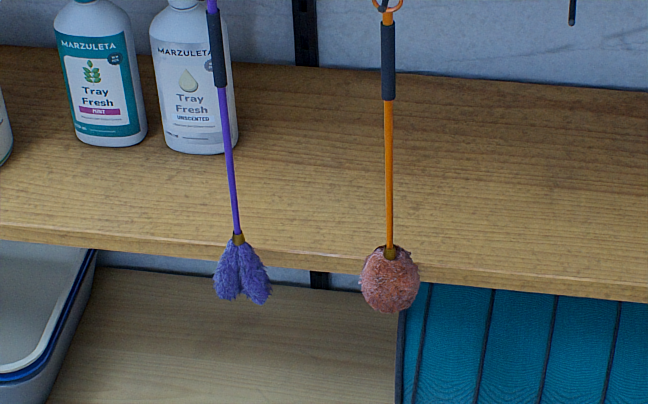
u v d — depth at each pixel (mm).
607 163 1337
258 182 1338
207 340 1656
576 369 1367
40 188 1345
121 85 1331
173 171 1355
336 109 1418
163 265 1758
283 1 1441
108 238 1298
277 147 1376
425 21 1426
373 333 1653
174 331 1669
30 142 1399
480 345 1375
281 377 1608
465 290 1385
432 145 1368
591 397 1375
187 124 1344
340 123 1400
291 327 1666
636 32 1388
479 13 1407
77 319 1660
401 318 1380
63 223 1305
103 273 1749
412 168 1344
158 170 1357
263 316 1682
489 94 1426
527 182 1322
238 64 1483
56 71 1488
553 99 1415
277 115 1414
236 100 1436
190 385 1604
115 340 1662
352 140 1379
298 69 1472
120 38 1296
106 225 1301
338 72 1465
